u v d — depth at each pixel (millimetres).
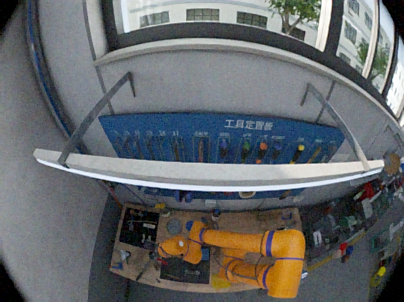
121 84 393
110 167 188
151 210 1307
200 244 730
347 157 687
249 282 475
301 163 697
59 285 296
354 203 1115
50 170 545
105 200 1187
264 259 971
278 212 1179
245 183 182
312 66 333
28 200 313
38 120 429
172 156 700
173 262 991
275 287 298
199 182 184
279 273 329
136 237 1107
